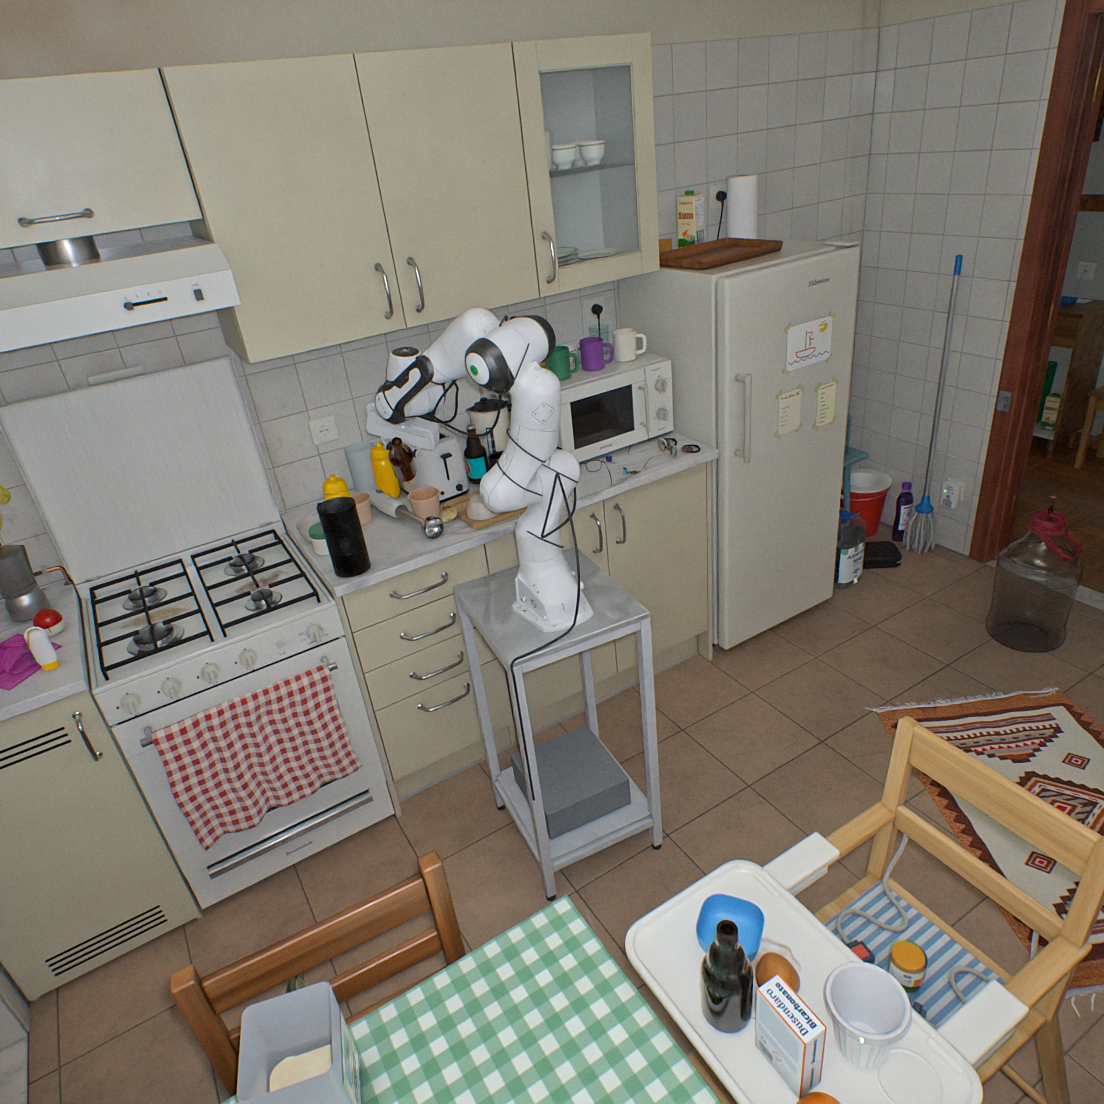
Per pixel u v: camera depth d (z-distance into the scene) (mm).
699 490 2694
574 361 2747
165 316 1745
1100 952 1911
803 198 3194
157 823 2095
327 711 2119
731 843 2310
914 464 3616
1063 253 2907
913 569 3488
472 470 2543
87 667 1950
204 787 2015
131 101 1709
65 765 1889
